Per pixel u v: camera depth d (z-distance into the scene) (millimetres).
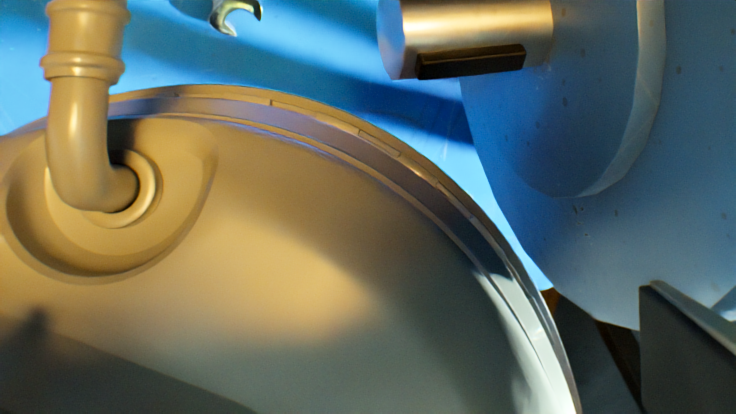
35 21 243
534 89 177
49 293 121
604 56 146
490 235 187
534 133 178
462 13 158
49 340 117
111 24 116
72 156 111
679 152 136
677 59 135
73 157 111
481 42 160
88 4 114
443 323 128
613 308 162
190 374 119
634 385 1387
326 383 121
